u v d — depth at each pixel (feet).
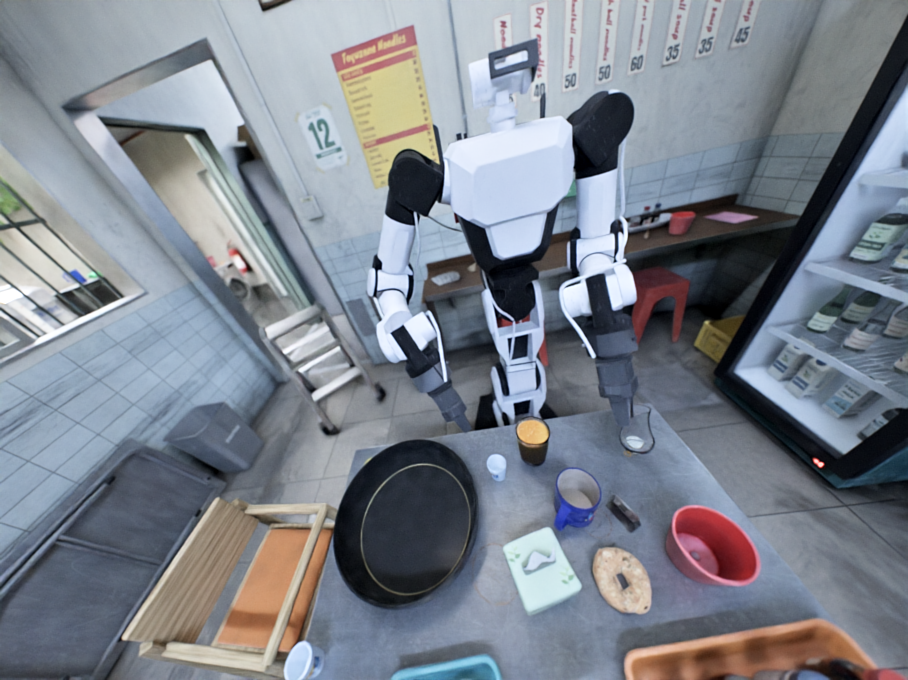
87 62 3.811
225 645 2.100
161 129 6.200
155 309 5.263
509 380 3.088
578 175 1.993
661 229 4.953
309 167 4.755
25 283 7.988
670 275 5.381
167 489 4.668
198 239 13.248
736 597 1.339
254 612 2.199
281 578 2.360
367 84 4.071
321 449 5.733
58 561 3.399
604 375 1.591
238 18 3.606
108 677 3.404
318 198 5.073
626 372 1.520
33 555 3.247
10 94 3.755
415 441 2.255
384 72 3.990
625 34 3.769
